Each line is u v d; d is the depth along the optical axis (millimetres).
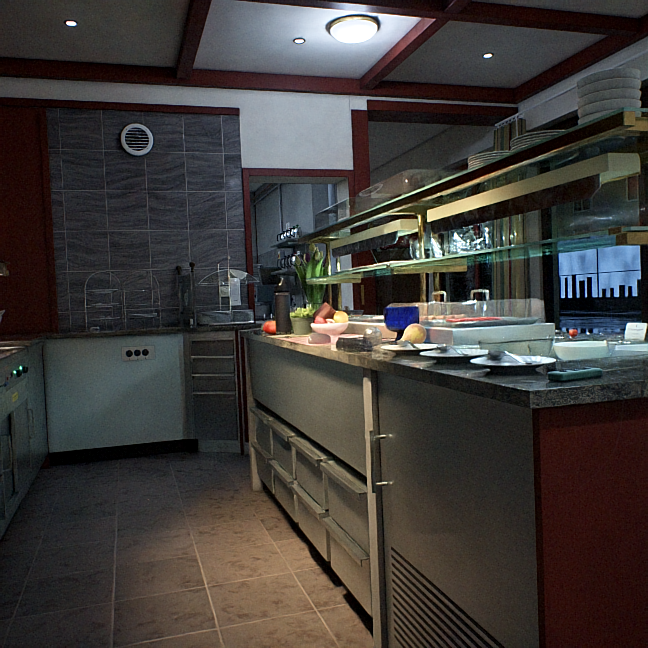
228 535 2954
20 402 3367
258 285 7686
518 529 1155
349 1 3837
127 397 4512
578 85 1658
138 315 4764
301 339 2626
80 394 4422
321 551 2403
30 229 4791
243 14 4127
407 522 1627
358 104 5509
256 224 9600
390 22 4342
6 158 4732
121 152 4964
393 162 8682
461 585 1371
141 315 4744
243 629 2099
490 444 1231
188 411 4633
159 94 5035
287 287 3018
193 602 2304
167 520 3196
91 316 4930
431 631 1525
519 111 5924
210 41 4530
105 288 4954
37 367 4062
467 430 1312
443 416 1410
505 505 1192
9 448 2858
